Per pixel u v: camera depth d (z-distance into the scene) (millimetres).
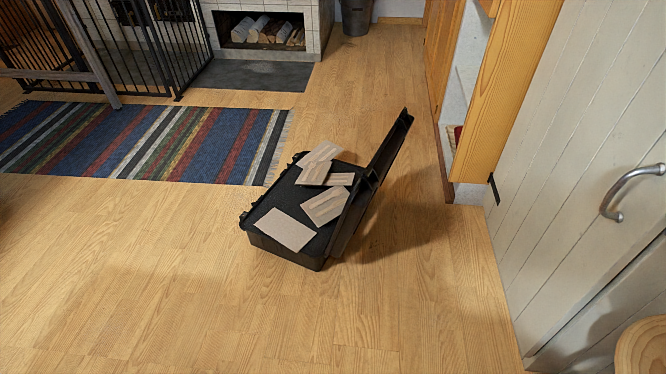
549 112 846
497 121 1113
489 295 1106
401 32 2759
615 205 599
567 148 757
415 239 1270
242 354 982
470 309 1072
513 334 1015
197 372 949
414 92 2058
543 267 823
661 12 530
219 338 1016
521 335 909
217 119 1859
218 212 1377
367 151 1652
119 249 1252
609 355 821
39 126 1828
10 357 983
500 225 1105
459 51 1340
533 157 912
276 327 1038
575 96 741
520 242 953
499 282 1139
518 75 1001
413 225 1318
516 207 994
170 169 1564
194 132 1773
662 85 519
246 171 1548
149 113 1910
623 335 573
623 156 588
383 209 1380
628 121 583
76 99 2040
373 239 1272
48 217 1367
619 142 600
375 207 1388
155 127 1810
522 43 939
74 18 1602
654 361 538
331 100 2001
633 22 587
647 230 528
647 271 588
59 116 1898
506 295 1090
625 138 587
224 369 954
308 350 988
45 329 1041
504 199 1084
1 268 1198
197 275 1170
